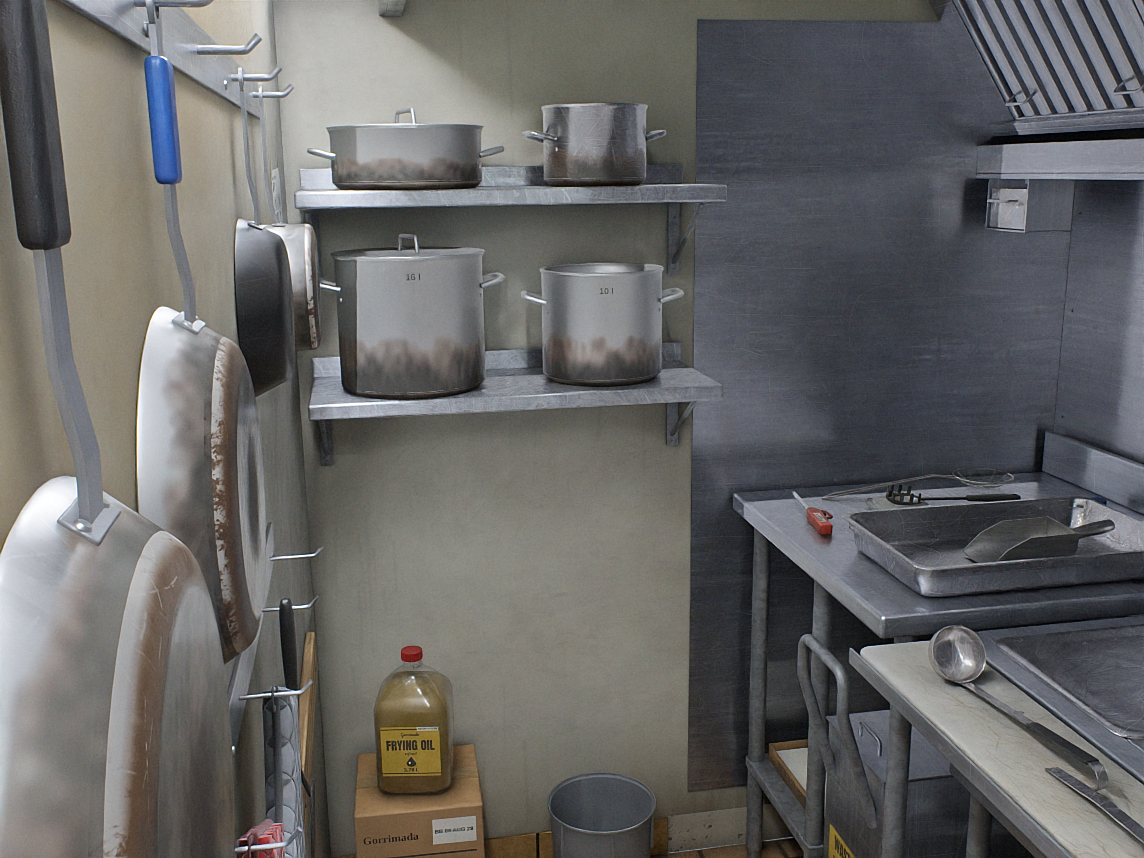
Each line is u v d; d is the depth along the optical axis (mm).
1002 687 1615
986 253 2516
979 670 1631
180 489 645
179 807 429
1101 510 2160
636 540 2515
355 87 2193
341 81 2185
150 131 694
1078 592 1895
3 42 389
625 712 2606
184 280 716
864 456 2571
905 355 2535
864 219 2445
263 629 1306
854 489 2472
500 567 2469
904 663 1698
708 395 2152
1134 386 2362
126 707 384
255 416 814
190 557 504
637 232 2361
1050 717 1526
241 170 1345
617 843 2352
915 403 2566
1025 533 2090
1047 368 2609
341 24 2163
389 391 2040
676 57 2295
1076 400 2557
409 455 2375
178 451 649
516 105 2257
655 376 2213
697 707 2635
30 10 392
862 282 2476
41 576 394
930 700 1579
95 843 358
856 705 2715
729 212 2385
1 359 410
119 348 611
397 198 1963
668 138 2329
